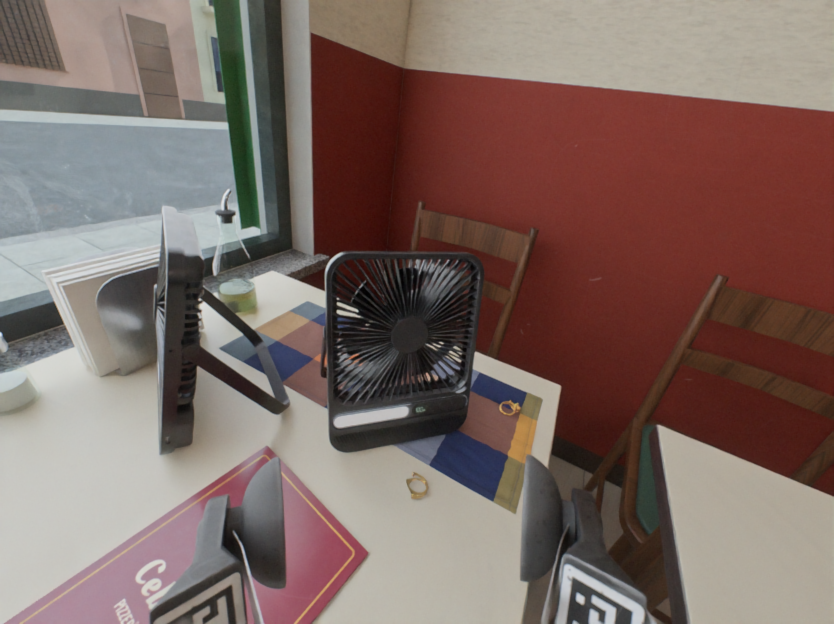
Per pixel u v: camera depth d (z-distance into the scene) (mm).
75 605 224
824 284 755
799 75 658
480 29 876
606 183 876
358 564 267
